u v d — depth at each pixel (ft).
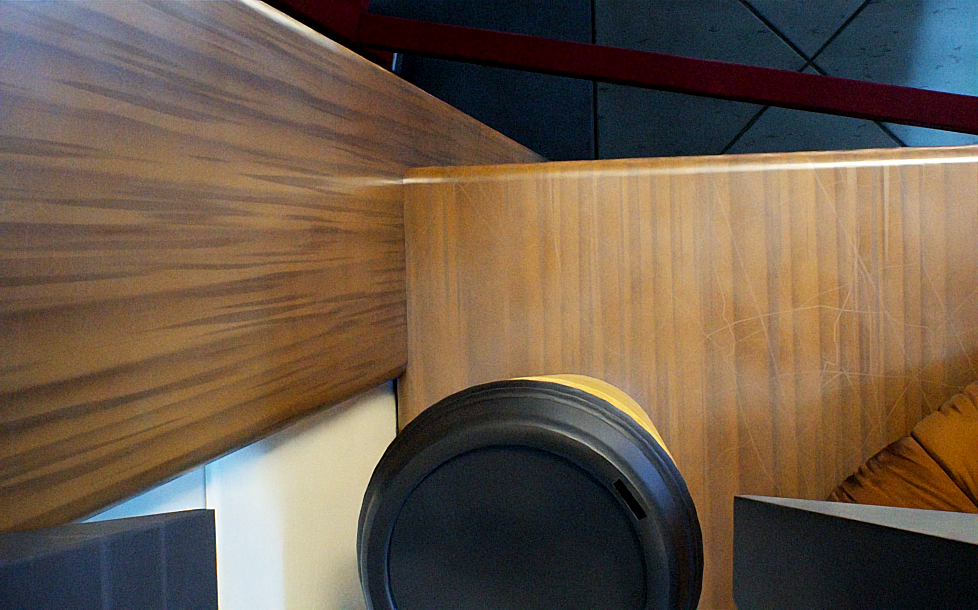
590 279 0.972
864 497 0.786
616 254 0.967
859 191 0.928
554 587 0.635
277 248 0.696
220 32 0.618
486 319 0.990
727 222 0.948
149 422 0.529
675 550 0.617
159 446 0.538
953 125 2.813
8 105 0.425
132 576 0.272
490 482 0.639
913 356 0.925
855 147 3.498
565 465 0.628
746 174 0.944
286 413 0.706
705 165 0.952
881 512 0.270
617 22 3.618
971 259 0.914
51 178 0.452
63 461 0.457
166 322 0.548
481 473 0.640
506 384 0.670
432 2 3.729
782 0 3.520
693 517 0.653
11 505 0.421
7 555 0.221
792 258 0.940
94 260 0.483
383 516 0.648
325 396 0.780
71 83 0.468
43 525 0.444
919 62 3.452
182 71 0.571
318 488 0.821
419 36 3.058
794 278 0.940
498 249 0.986
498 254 0.986
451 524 0.647
